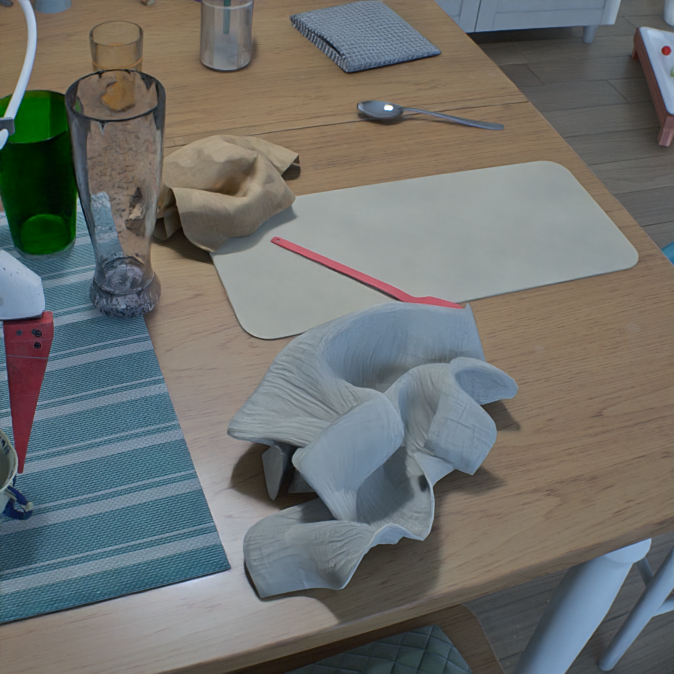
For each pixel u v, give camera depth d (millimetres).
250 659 682
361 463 730
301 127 1128
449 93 1215
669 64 2756
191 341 875
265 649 678
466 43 1316
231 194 993
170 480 764
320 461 708
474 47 1310
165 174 976
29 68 665
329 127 1133
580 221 1054
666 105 2555
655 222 2348
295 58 1238
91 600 683
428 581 728
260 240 977
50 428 788
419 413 815
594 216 1063
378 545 746
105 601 687
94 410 806
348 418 723
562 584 1117
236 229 957
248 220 954
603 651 1526
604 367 904
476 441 780
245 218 948
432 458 780
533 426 845
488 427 780
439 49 1294
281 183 976
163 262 944
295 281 940
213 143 974
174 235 973
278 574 707
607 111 2694
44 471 758
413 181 1071
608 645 1474
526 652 1238
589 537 769
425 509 735
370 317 804
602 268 1002
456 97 1210
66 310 882
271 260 957
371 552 741
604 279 993
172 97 1148
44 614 673
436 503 779
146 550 718
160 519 738
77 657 654
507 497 790
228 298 918
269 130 1117
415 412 814
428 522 721
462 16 2687
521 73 2787
